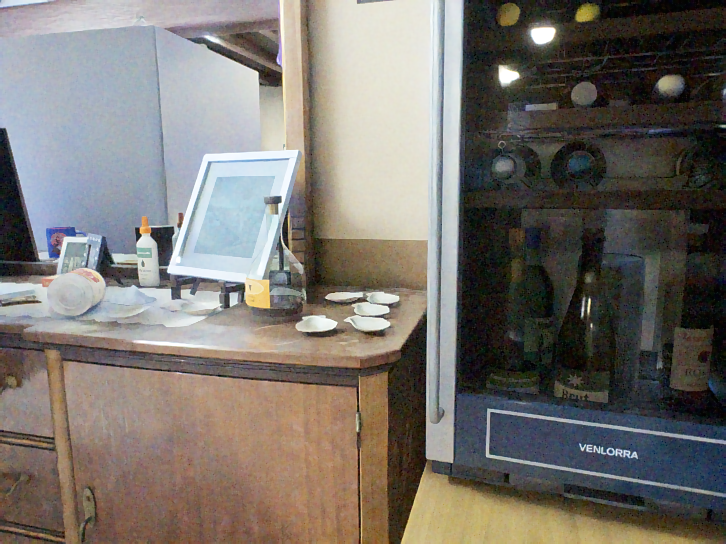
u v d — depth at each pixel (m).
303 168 1.268
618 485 0.686
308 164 1.287
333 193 1.323
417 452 1.168
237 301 1.128
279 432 0.869
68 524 1.035
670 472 0.662
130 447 0.956
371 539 0.879
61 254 1.468
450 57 0.677
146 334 0.919
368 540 0.876
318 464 0.862
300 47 1.224
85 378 0.963
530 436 0.717
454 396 0.746
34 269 1.515
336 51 1.266
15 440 1.078
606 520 0.737
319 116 1.301
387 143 1.268
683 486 0.659
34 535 1.108
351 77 1.266
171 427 0.923
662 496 0.670
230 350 0.840
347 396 0.832
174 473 0.937
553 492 0.761
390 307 1.089
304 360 0.812
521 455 0.725
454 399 0.747
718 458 0.641
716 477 0.645
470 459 0.751
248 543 0.919
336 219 1.331
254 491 0.899
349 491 0.858
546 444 0.711
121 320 1.009
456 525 0.730
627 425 0.671
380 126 1.266
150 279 1.330
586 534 0.709
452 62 0.678
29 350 1.038
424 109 1.233
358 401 0.837
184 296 1.212
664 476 0.665
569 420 0.694
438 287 0.689
